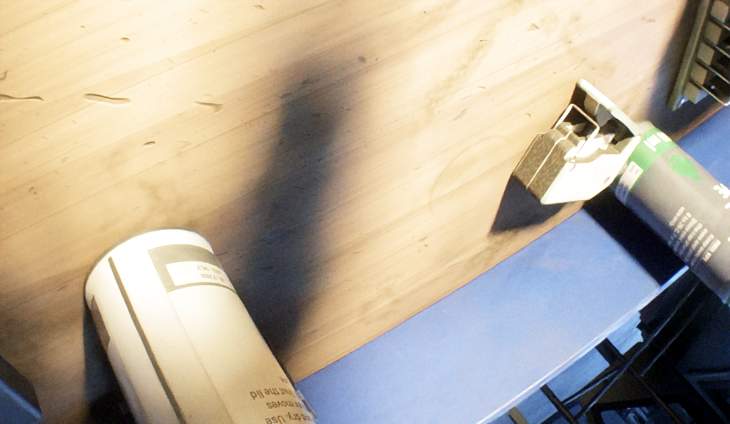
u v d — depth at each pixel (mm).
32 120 217
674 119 550
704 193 446
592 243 518
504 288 497
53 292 272
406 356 464
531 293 492
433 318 484
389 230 391
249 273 343
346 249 379
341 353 465
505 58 347
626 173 487
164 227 284
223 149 278
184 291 259
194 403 223
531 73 370
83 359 312
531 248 520
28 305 268
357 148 326
